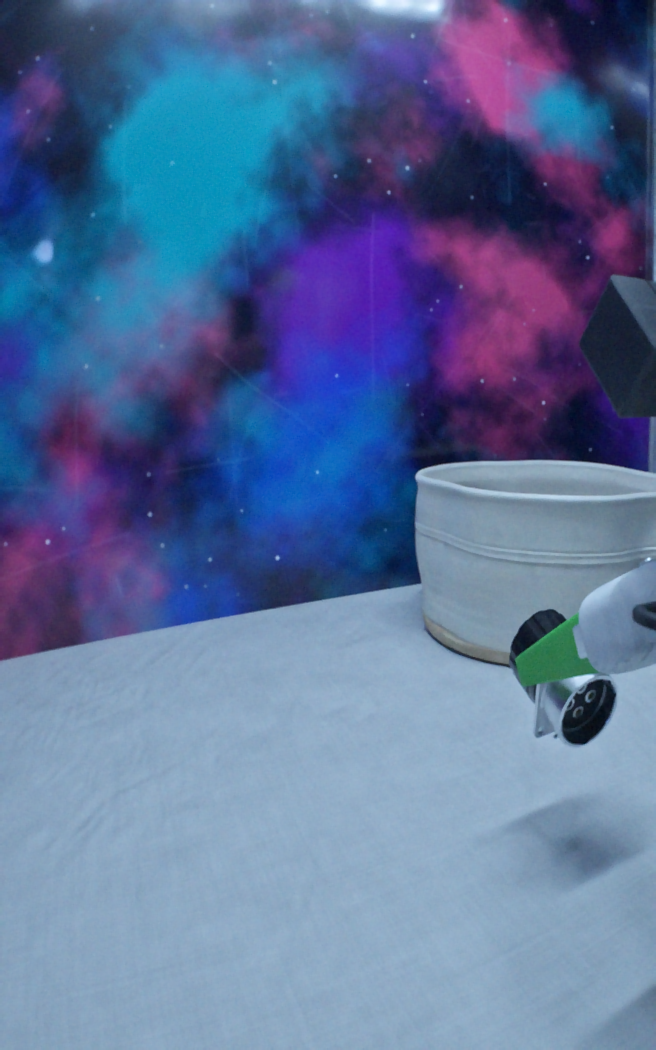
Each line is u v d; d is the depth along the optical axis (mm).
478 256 831
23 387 500
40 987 200
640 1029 241
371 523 811
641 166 974
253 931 272
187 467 648
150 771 387
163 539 644
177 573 661
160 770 390
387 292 763
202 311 623
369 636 670
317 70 634
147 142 529
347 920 290
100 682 510
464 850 350
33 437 519
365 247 731
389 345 780
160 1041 201
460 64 747
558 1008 251
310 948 269
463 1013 246
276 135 626
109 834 315
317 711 499
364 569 816
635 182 973
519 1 774
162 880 291
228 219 617
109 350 561
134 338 578
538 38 808
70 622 582
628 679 588
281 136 630
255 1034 218
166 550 648
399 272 767
